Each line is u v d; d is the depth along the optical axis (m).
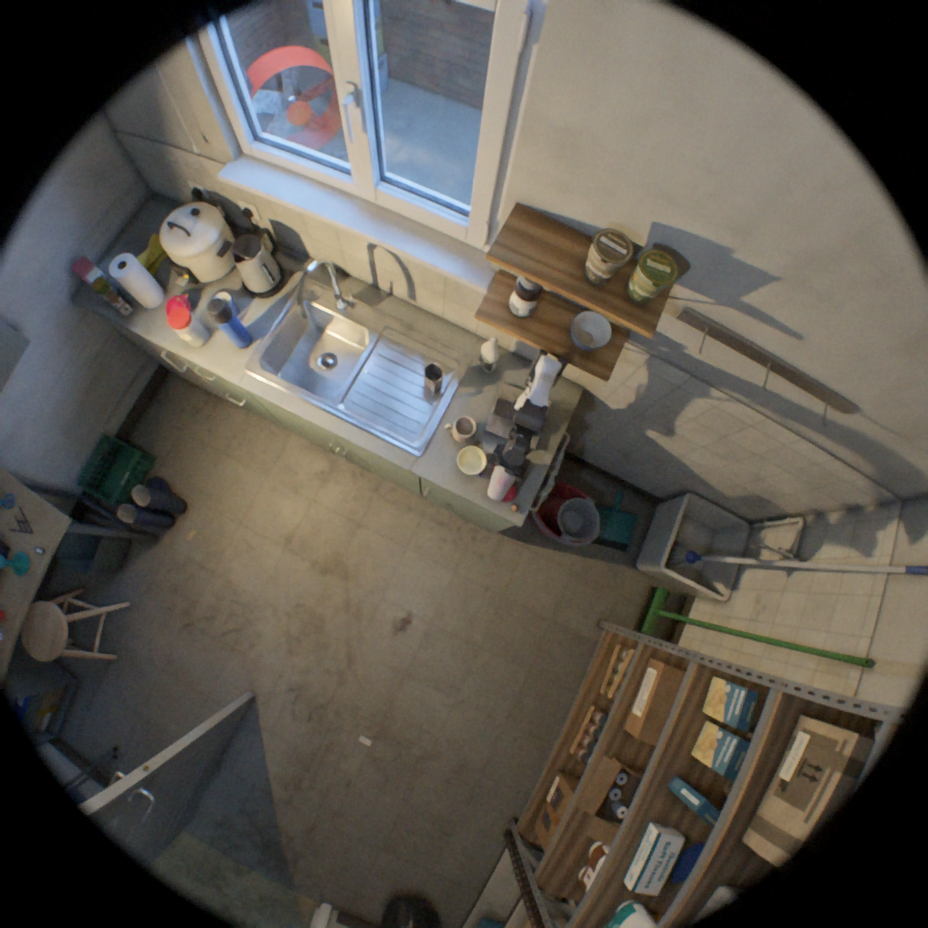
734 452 1.692
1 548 1.549
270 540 2.411
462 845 2.154
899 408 1.052
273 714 2.227
